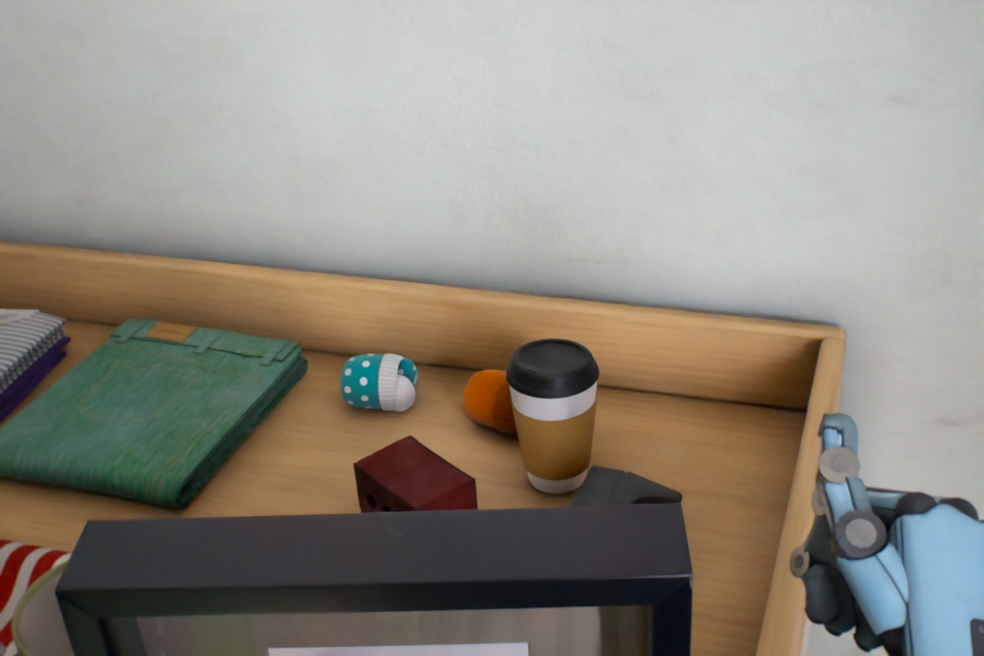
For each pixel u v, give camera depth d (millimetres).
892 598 526
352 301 1091
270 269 1115
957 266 938
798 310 998
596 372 893
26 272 1197
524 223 1038
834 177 934
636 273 1028
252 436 1024
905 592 525
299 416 1045
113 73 1093
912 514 542
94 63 1094
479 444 995
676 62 928
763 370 996
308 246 1120
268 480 971
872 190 929
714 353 1002
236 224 1133
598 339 1030
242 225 1131
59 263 1178
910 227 934
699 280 1013
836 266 969
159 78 1080
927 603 517
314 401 1064
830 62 892
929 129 893
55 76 1114
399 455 901
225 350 1085
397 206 1069
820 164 932
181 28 1048
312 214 1101
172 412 1005
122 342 1110
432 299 1063
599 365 1043
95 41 1082
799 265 979
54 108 1132
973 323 956
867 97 896
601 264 1035
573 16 936
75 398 1037
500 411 983
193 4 1033
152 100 1094
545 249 1044
